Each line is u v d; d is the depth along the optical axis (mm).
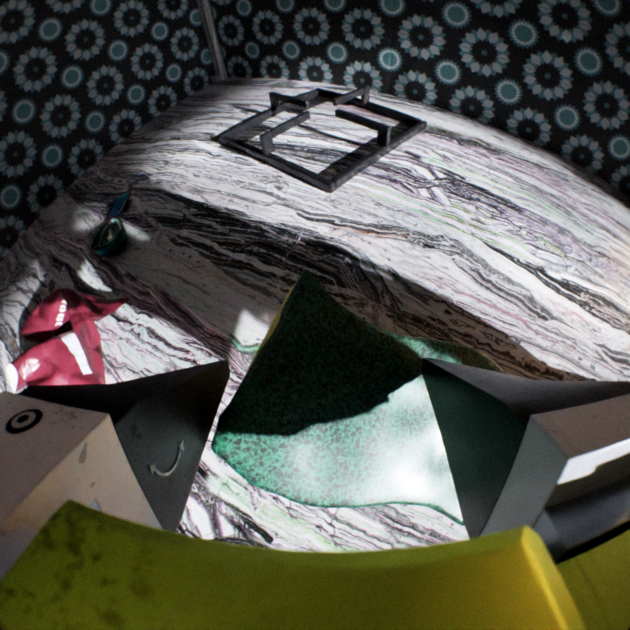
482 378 65
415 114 412
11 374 193
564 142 336
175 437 64
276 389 89
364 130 388
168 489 57
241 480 190
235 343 242
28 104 270
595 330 217
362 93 391
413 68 390
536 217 289
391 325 239
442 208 300
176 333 250
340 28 381
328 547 165
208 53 511
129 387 62
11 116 255
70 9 220
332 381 93
